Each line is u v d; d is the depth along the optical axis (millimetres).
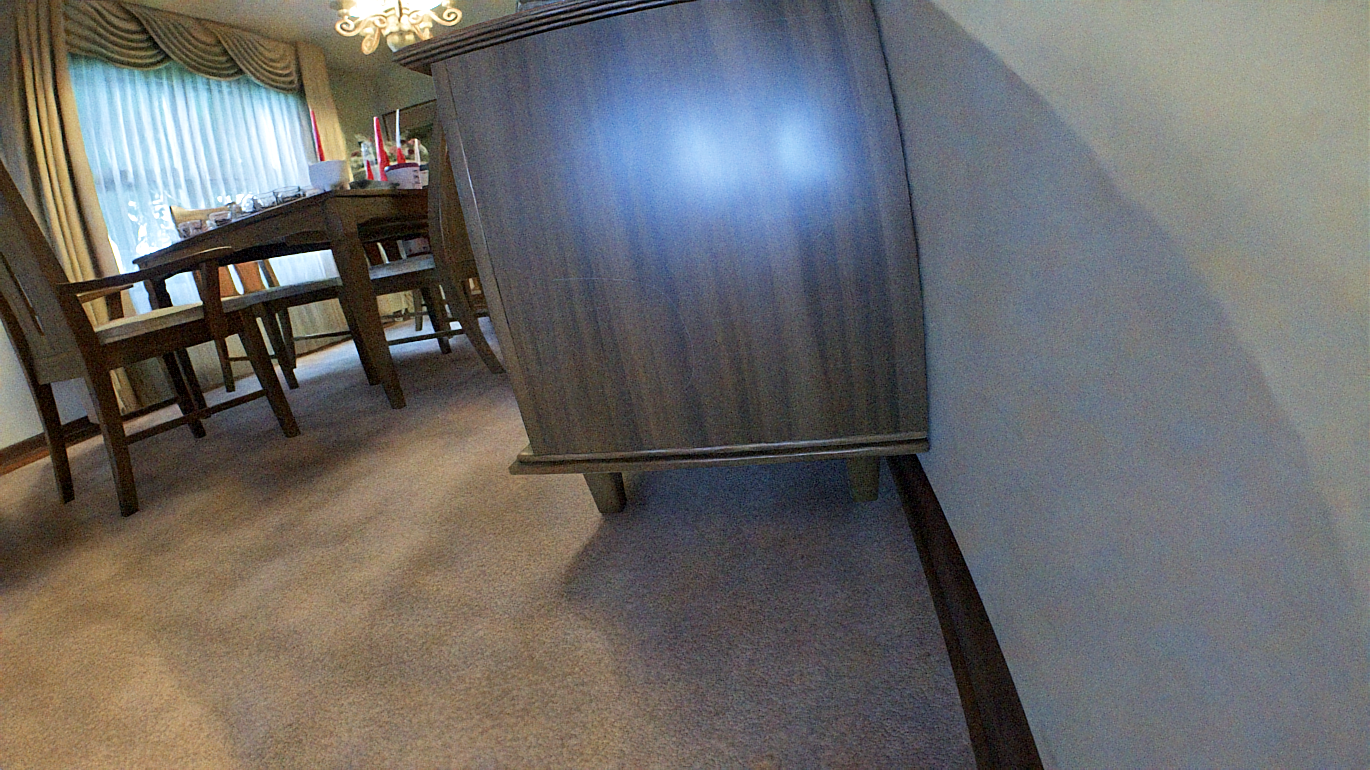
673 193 561
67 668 478
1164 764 140
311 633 578
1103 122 173
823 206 540
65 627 567
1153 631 169
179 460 1345
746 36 490
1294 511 104
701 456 659
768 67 499
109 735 379
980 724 351
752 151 532
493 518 843
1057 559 270
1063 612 257
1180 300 153
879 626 499
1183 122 129
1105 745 188
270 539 834
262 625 594
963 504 481
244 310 1308
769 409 627
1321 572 92
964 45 285
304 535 840
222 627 588
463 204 601
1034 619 299
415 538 802
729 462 648
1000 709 318
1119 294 192
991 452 389
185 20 2181
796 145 523
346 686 485
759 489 826
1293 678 93
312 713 443
